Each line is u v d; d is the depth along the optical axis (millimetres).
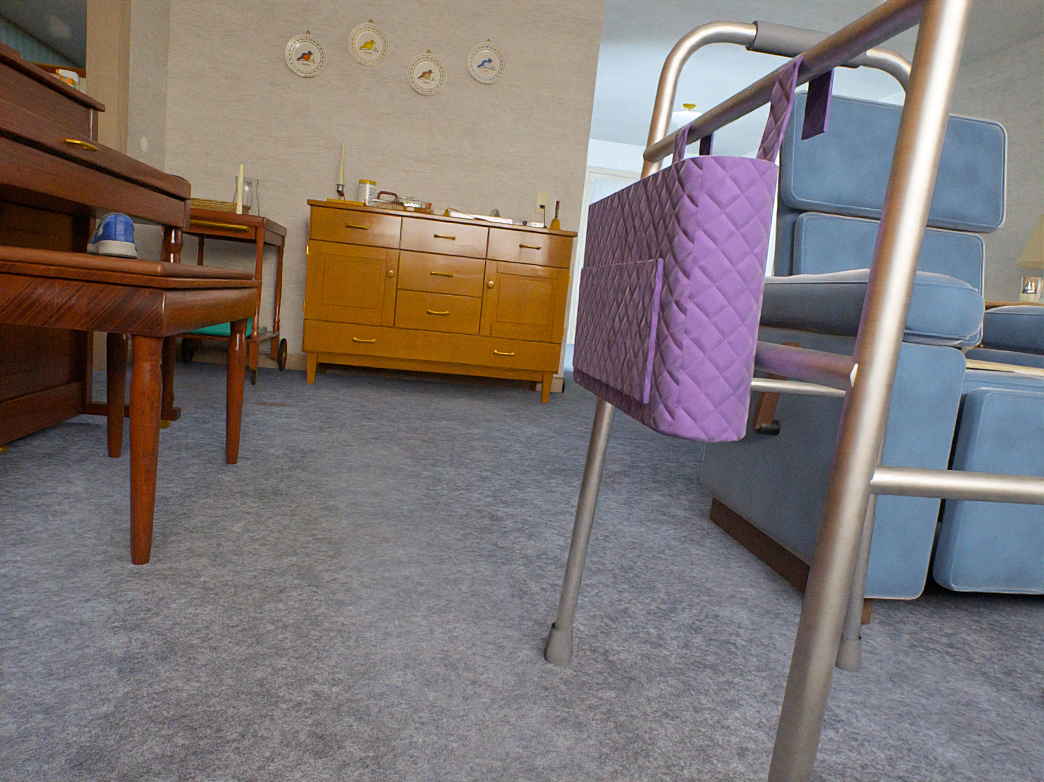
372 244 3209
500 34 3644
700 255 489
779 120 531
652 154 858
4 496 1416
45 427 1865
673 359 506
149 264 1086
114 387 1732
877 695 997
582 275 762
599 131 7822
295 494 1626
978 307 1077
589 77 3741
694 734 858
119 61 2916
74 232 1962
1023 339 1638
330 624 1035
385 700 861
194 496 1538
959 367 1107
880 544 1133
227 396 1789
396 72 3598
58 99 1793
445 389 3591
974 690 1042
